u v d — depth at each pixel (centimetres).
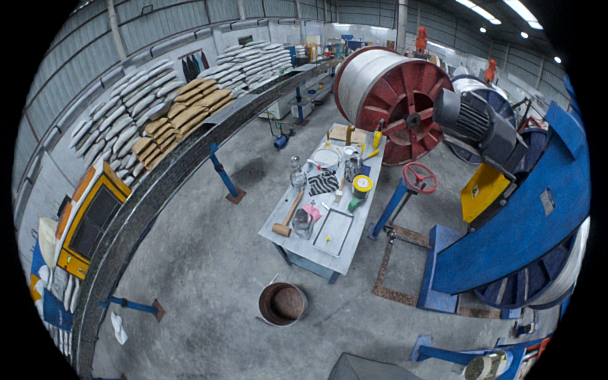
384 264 148.8
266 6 436.9
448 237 137.2
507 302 34.8
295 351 106.3
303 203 105.7
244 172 252.5
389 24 826.3
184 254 173.3
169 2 151.3
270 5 450.2
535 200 24.0
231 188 207.6
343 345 106.0
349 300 133.4
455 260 93.2
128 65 168.2
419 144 207.6
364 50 181.9
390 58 140.8
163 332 105.0
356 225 92.7
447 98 52.9
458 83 186.1
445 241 135.4
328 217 97.5
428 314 106.1
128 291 129.6
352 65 189.2
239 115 166.4
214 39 345.8
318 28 798.8
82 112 108.4
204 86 272.1
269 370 93.1
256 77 402.7
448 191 192.3
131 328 93.3
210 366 89.3
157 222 206.9
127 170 228.8
